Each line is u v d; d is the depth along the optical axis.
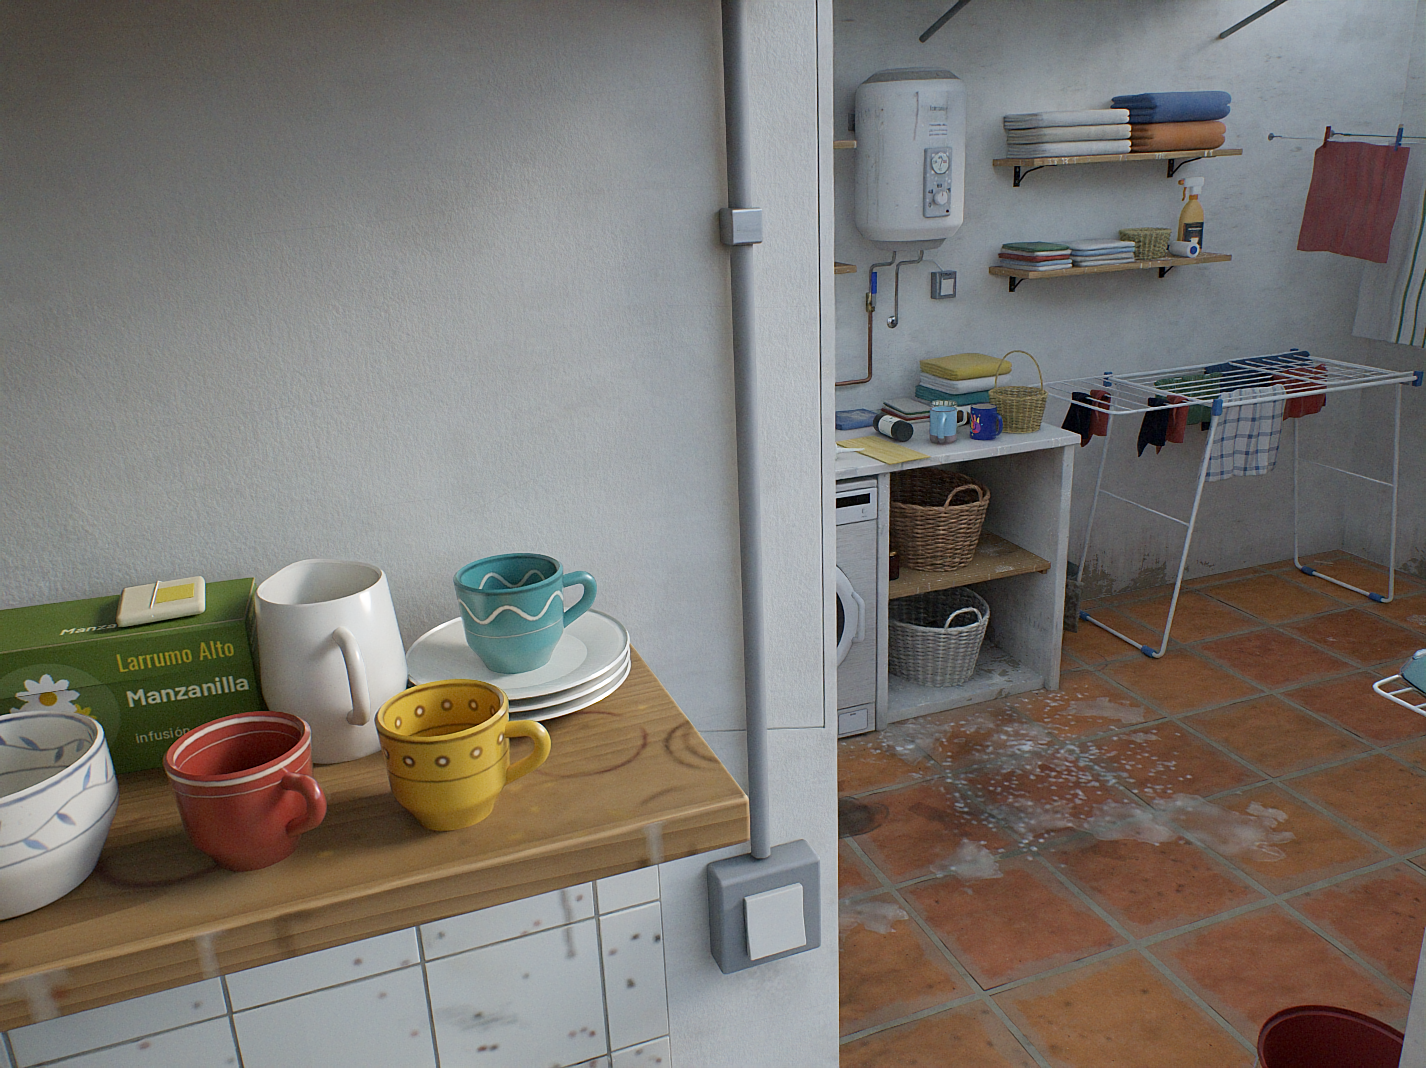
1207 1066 2.308
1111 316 4.257
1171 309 4.346
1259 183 4.321
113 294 0.616
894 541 3.728
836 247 3.785
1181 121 3.888
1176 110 3.816
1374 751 3.429
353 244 0.651
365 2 0.618
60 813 0.475
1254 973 2.554
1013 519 3.920
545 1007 0.839
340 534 0.696
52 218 0.596
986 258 3.997
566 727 0.628
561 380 0.717
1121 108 3.907
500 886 0.518
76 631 0.584
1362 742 3.478
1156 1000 2.487
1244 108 4.199
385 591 0.601
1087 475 4.433
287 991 0.762
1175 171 4.136
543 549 0.745
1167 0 3.956
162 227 0.615
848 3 3.562
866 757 3.511
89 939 0.471
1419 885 2.823
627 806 0.550
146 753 0.599
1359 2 4.244
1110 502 4.513
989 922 2.754
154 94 0.596
